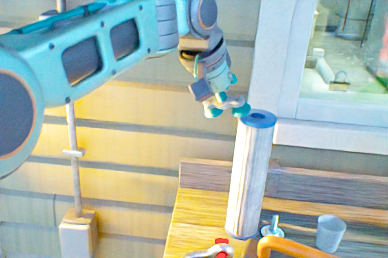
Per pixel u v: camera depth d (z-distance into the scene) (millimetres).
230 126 880
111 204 1023
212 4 511
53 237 1083
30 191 1041
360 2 6000
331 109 852
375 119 852
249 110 637
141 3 409
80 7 412
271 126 648
